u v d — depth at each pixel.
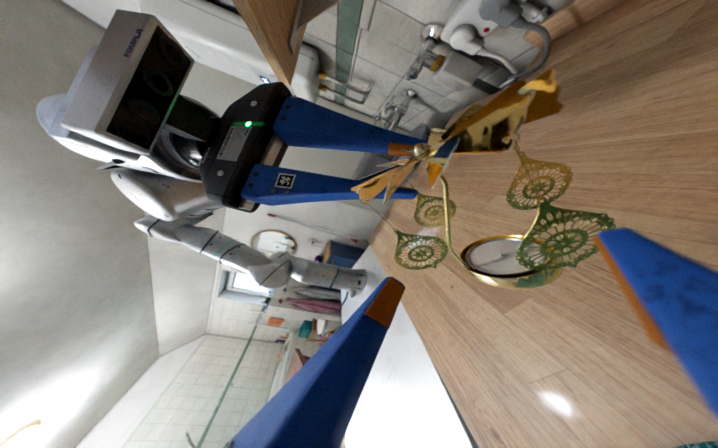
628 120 0.172
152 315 2.194
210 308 2.948
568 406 0.138
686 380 0.105
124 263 1.514
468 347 0.218
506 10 0.234
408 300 0.349
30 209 0.883
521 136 0.270
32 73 0.731
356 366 0.068
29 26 0.683
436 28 0.334
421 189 0.480
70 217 1.044
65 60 0.794
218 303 2.875
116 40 0.091
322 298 2.009
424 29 0.344
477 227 0.275
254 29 0.182
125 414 2.194
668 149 0.144
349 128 0.121
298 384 0.066
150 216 0.500
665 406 0.107
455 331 0.241
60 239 1.043
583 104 0.212
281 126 0.134
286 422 0.054
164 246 1.784
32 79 0.737
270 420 0.059
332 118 0.125
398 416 0.342
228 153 0.136
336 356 0.068
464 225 0.300
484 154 0.324
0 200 0.789
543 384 0.153
